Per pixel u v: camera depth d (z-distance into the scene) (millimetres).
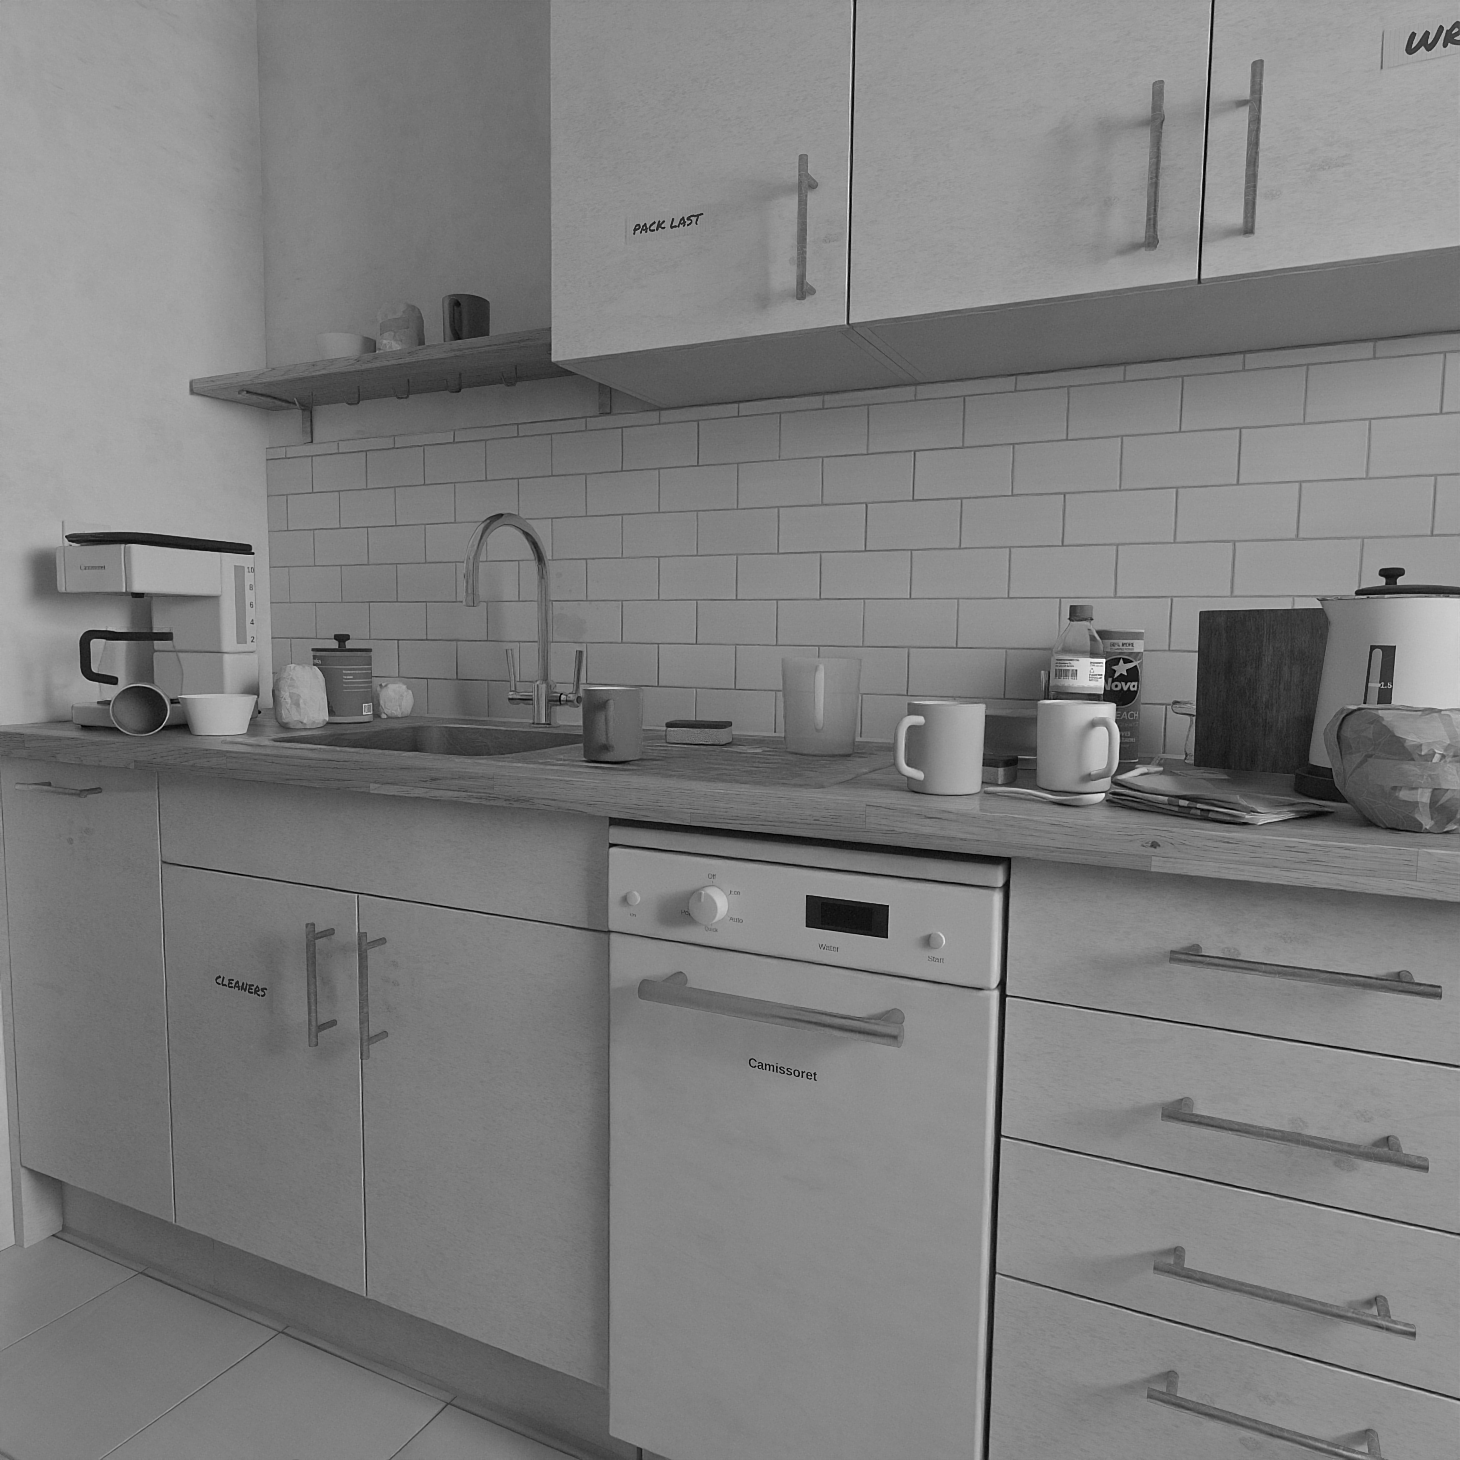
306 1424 1421
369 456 2083
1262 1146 934
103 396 1894
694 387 1633
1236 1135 904
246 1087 1528
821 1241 1119
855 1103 1089
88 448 1875
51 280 1803
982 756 1101
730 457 1737
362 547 2110
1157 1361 988
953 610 1593
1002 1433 1061
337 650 1846
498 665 1982
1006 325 1295
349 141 2054
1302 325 1280
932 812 1002
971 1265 1047
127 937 1624
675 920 1163
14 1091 1793
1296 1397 937
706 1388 1198
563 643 1913
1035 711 1434
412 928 1361
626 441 1822
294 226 2135
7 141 1729
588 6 1424
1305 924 905
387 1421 1428
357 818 1389
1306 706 1273
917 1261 1072
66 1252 1808
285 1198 1510
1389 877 840
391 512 2069
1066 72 1167
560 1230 1292
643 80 1397
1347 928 891
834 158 1290
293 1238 1509
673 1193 1198
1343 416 1351
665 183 1394
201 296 2058
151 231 1959
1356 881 850
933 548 1599
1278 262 1091
